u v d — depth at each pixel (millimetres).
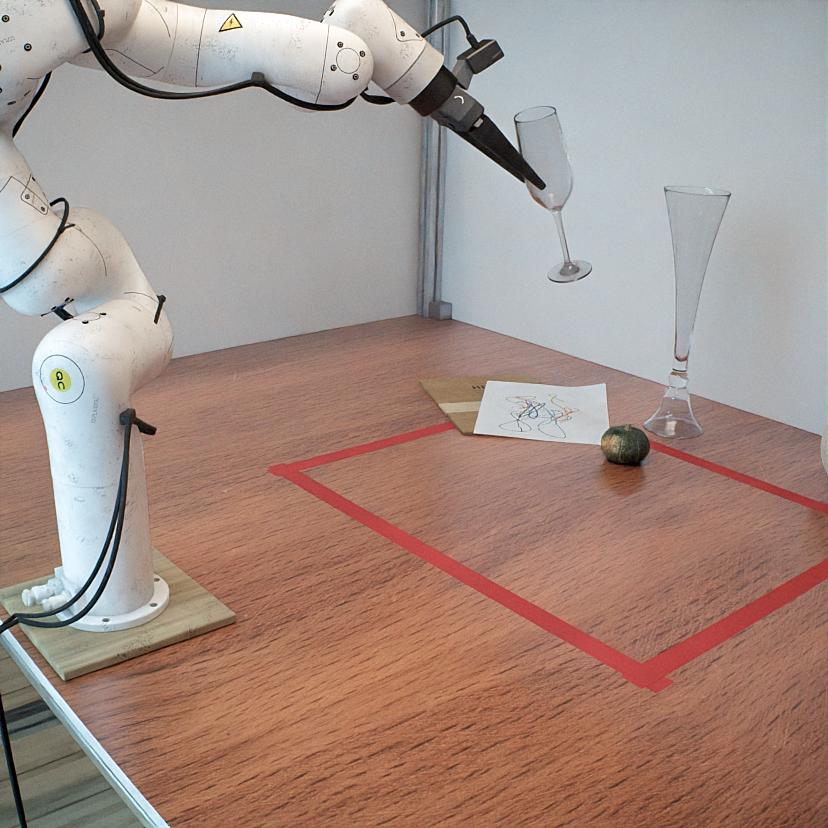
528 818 795
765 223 1657
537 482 1447
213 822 779
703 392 1829
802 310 1637
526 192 2064
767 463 1534
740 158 1666
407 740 890
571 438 1614
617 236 1908
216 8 1818
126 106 1764
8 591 1085
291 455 1520
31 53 868
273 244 2051
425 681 979
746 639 1056
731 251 1721
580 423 1669
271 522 1303
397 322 2275
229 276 2006
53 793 2019
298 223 2076
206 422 1643
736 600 1135
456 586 1159
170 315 1945
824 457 1395
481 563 1213
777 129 1599
